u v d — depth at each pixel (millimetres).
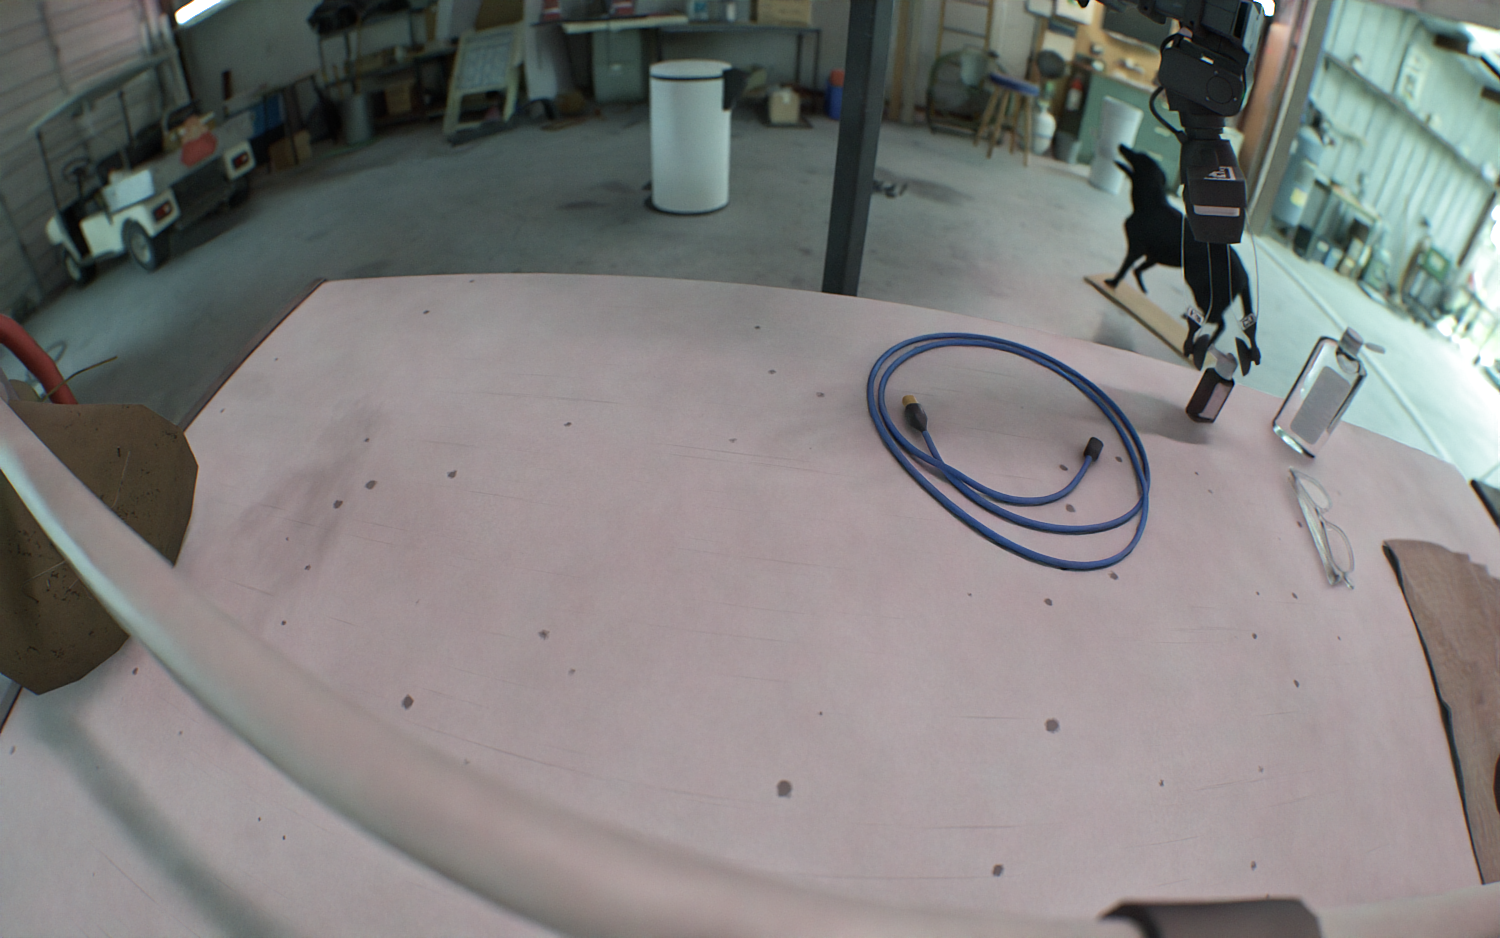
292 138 3936
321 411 469
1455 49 1714
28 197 2481
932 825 269
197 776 241
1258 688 305
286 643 315
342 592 346
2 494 176
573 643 337
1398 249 3748
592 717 307
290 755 92
